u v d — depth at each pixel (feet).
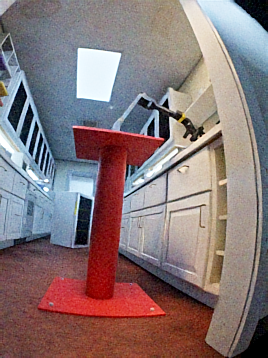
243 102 1.505
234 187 1.624
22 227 7.338
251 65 1.780
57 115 12.534
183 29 5.103
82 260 6.440
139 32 5.700
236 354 0.920
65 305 2.352
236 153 1.626
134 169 11.746
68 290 3.041
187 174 3.542
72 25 5.543
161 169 4.783
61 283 3.387
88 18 5.208
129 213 8.113
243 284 1.204
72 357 1.176
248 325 1.000
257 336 1.017
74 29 5.751
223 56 1.705
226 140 1.800
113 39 6.214
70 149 18.570
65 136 15.776
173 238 3.742
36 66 7.855
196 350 1.225
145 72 7.938
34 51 6.847
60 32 5.878
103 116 12.306
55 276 3.937
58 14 4.958
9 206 5.750
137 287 3.607
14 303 2.086
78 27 5.652
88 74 8.482
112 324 1.976
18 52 6.785
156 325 1.941
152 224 5.087
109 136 3.048
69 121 13.276
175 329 1.780
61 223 9.762
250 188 1.390
